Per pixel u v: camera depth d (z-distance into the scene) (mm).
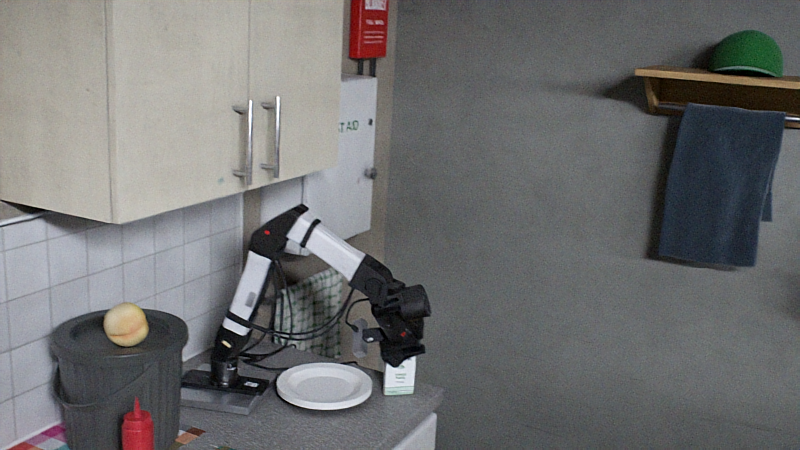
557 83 2673
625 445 2812
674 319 2655
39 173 1537
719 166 2402
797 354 2511
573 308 2798
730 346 2594
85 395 1604
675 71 2266
